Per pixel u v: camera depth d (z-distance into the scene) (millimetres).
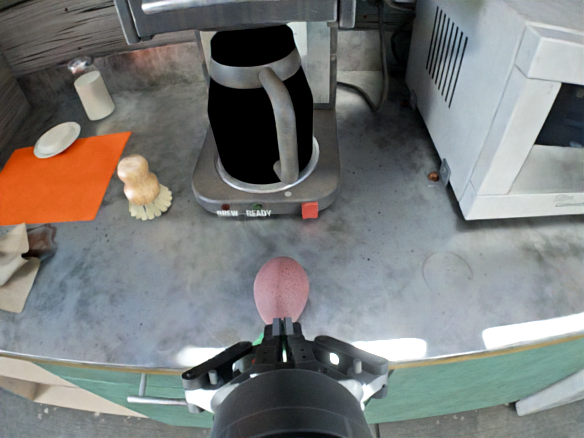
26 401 1105
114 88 715
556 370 646
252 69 350
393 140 568
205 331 382
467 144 421
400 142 565
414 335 369
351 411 134
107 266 439
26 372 763
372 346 365
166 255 447
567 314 366
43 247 462
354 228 462
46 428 1048
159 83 718
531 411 933
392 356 356
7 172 578
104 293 414
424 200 487
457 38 409
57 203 515
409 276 415
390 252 437
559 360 561
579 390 719
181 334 380
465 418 1058
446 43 445
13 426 1035
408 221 465
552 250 424
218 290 414
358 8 573
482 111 372
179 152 572
